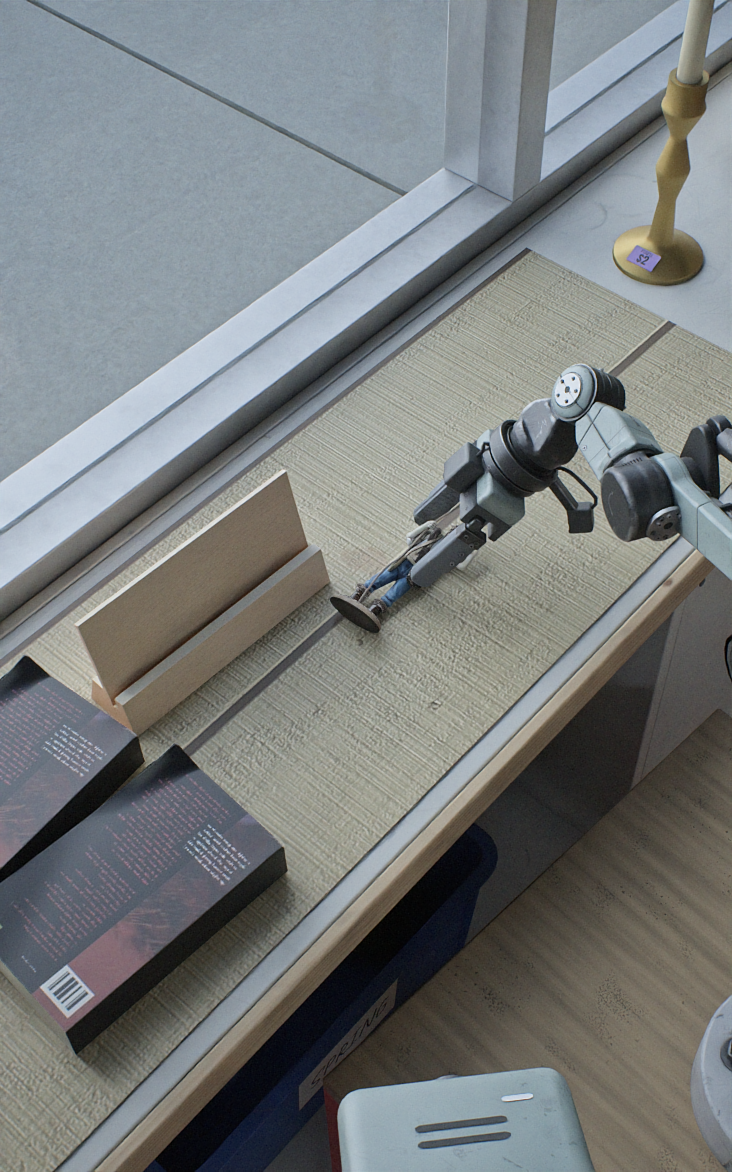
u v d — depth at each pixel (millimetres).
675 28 1581
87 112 2613
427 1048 1024
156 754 1036
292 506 1096
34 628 1111
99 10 2828
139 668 1044
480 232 1370
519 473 1041
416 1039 1028
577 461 1213
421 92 2639
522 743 1040
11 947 903
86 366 2191
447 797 1014
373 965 1455
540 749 1071
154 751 1037
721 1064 968
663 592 1125
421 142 2541
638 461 955
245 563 1082
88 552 1157
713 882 1102
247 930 950
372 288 1312
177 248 2366
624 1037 1027
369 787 1017
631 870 1109
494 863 1318
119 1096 882
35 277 2324
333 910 960
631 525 945
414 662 1084
